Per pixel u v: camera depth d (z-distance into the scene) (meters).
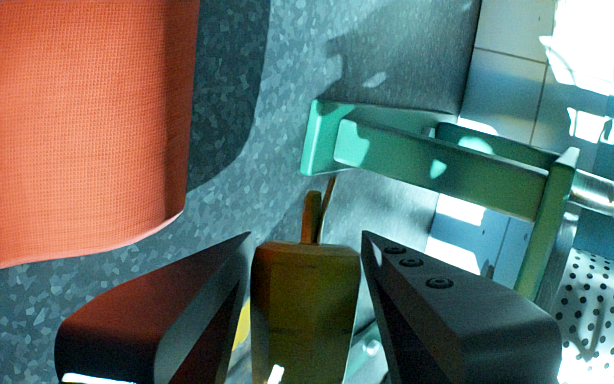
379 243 0.127
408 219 0.427
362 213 0.335
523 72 0.427
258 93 0.204
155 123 0.139
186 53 0.147
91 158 0.125
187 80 0.152
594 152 0.396
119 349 0.068
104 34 0.113
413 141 0.230
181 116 0.153
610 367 0.212
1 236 0.115
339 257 0.124
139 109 0.131
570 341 0.230
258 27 0.191
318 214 0.136
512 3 0.422
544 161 0.347
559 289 0.247
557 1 0.396
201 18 0.164
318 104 0.237
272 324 0.121
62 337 0.069
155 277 0.098
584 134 0.400
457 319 0.077
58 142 0.117
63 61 0.107
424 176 0.229
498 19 0.433
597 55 0.382
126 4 0.114
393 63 0.307
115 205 0.136
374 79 0.291
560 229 0.254
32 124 0.110
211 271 0.104
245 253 0.134
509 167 0.206
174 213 0.164
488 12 0.438
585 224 0.415
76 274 0.149
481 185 0.214
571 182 0.184
